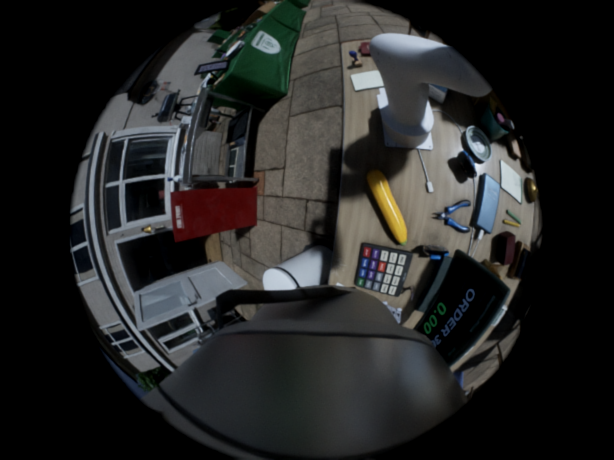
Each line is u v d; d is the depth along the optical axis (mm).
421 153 250
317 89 1004
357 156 346
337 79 866
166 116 1131
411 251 314
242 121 1290
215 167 2178
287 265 923
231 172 1523
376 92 256
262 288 2053
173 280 1772
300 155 1282
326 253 1205
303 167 1291
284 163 1405
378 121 287
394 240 337
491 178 123
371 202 354
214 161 2122
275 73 955
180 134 1406
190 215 1088
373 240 369
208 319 2485
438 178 240
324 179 1203
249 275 2189
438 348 149
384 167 315
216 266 2513
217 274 2310
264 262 1881
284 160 1399
